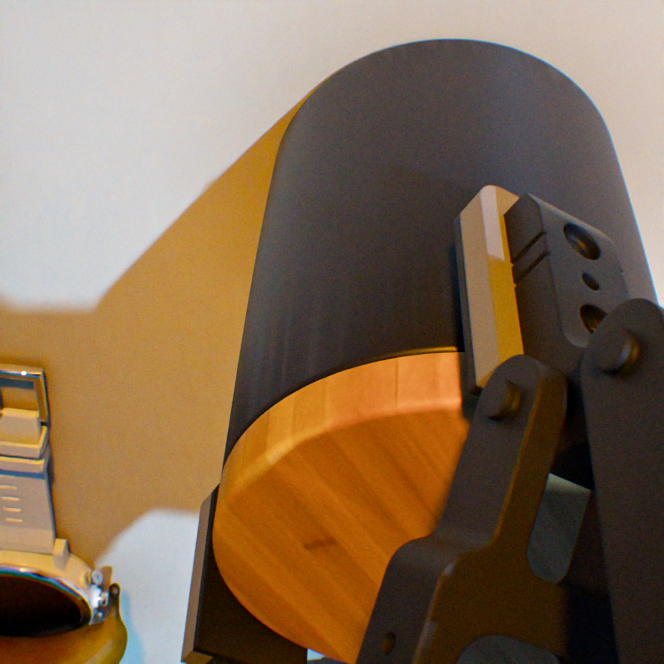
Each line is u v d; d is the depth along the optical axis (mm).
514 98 199
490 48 212
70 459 323
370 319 160
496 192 156
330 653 195
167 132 236
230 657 185
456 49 210
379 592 122
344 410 149
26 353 290
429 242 168
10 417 303
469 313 142
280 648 192
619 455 102
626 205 201
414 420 147
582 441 116
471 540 117
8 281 271
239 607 193
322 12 213
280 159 222
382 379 150
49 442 318
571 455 119
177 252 261
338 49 219
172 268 265
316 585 179
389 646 117
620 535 97
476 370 134
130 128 236
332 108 211
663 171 236
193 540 351
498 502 117
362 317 161
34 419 303
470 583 113
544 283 135
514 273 143
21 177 247
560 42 215
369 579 176
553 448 118
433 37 216
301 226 189
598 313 136
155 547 355
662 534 92
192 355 287
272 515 165
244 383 177
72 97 231
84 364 292
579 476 124
